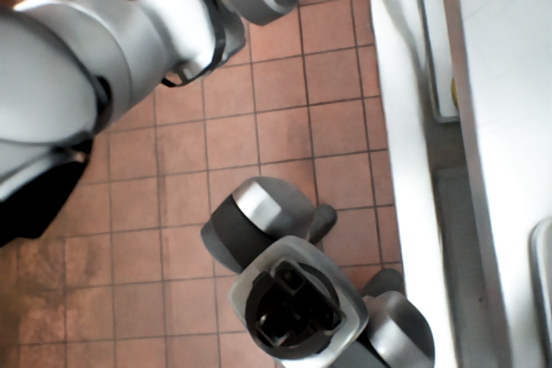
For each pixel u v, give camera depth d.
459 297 0.922
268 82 1.322
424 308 0.945
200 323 1.262
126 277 1.315
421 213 0.971
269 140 1.298
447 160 0.977
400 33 1.031
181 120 1.352
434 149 0.984
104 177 1.369
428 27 1.020
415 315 0.584
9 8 0.185
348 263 1.217
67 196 0.198
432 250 0.958
